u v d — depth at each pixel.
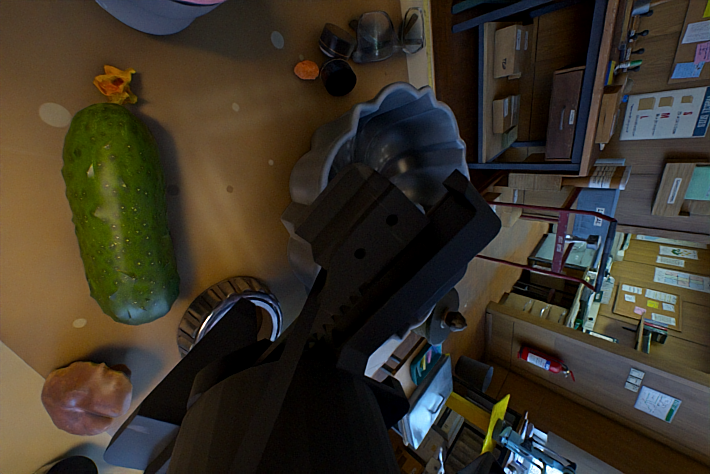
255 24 0.234
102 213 0.156
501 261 1.989
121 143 0.156
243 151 0.247
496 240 3.155
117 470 0.225
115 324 0.206
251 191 0.259
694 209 1.796
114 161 0.154
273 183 0.273
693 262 4.461
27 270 0.170
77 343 0.193
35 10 0.154
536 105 2.144
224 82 0.226
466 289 2.787
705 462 2.420
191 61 0.208
